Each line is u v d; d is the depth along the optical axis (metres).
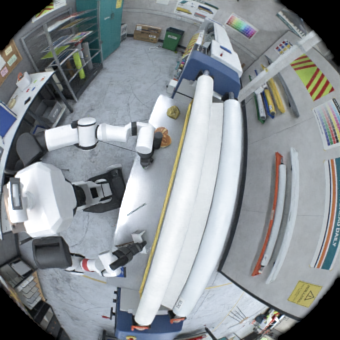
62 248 0.274
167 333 0.258
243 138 2.295
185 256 0.532
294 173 0.973
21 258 0.736
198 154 0.447
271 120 1.598
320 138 0.665
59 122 1.470
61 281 1.017
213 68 0.578
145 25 1.701
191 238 0.554
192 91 0.822
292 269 0.563
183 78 0.729
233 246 1.699
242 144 2.256
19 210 0.157
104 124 0.467
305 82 0.727
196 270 0.459
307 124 0.868
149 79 1.972
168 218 0.413
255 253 1.228
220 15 1.065
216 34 0.868
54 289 0.884
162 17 1.468
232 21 1.112
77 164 1.488
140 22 1.643
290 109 1.163
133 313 0.368
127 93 1.823
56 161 1.398
